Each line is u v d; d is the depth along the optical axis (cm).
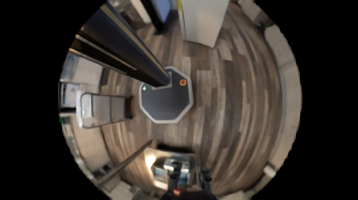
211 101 78.3
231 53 76.1
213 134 75.7
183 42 86.4
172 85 58.3
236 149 68.3
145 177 85.3
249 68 71.0
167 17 88.9
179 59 85.6
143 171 86.2
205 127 77.7
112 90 101.8
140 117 89.2
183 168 47.5
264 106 63.6
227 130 73.3
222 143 73.0
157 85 52.7
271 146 47.7
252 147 62.2
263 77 65.2
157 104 59.3
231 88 75.3
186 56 84.6
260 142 59.1
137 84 92.3
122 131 94.2
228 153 69.9
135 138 89.6
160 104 58.9
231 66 75.9
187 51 84.8
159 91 59.6
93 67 75.9
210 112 77.8
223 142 72.9
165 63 87.9
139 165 87.7
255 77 68.8
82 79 52.0
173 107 57.4
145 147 65.6
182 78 57.5
